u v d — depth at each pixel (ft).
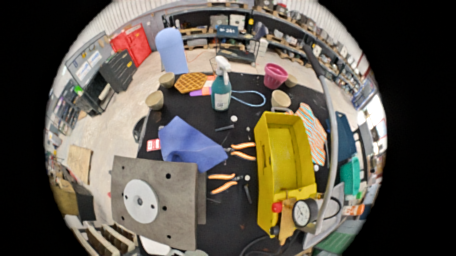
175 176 0.643
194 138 1.453
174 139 1.415
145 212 0.513
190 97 1.744
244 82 1.874
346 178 0.856
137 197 0.562
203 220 1.008
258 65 6.785
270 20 5.025
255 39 4.348
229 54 6.291
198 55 7.421
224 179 1.258
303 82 6.333
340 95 6.540
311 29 3.033
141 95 5.861
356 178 0.688
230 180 1.251
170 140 1.407
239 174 1.275
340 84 7.053
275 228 0.588
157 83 6.191
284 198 0.713
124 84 5.860
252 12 3.946
